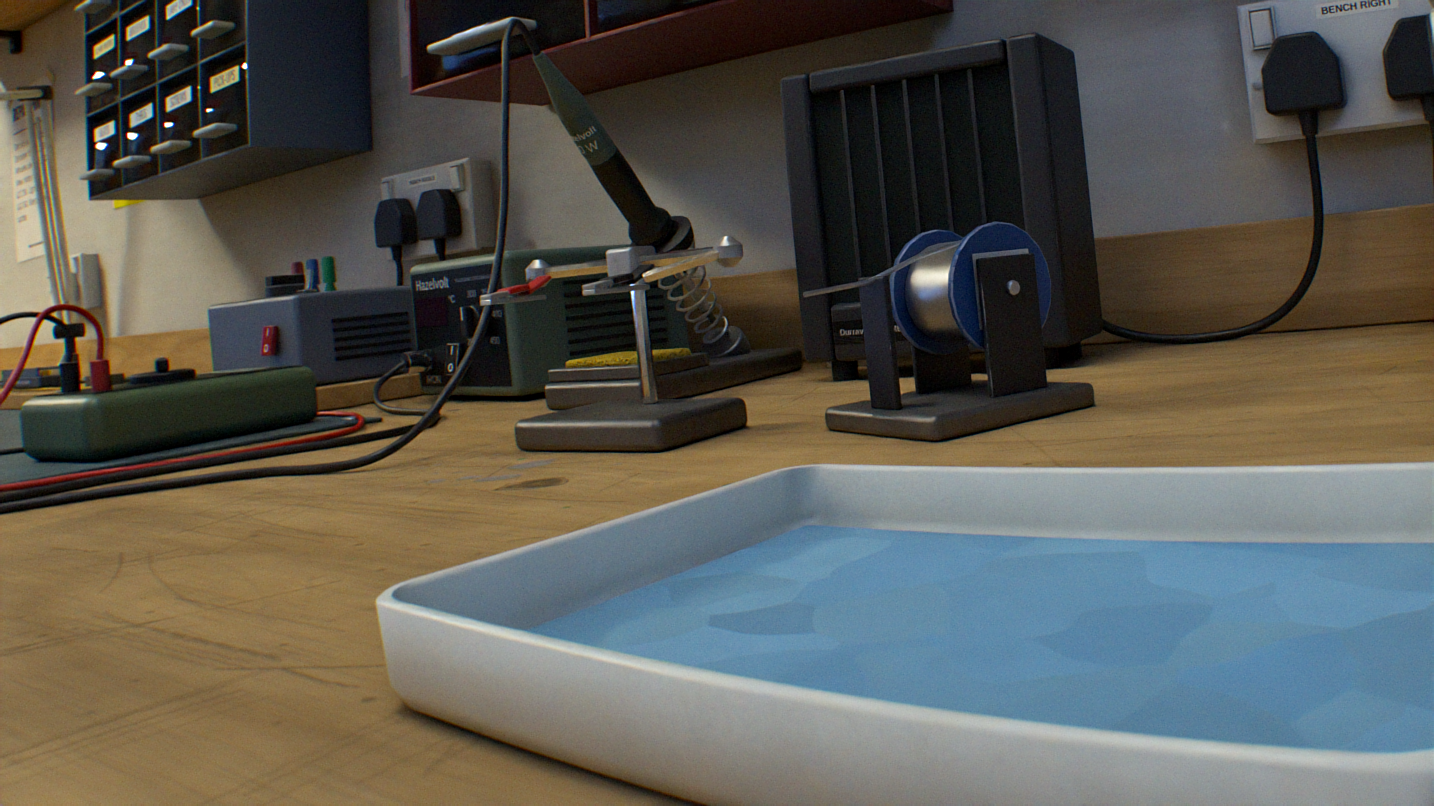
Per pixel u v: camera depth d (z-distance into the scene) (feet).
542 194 3.202
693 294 2.339
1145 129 2.383
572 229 3.148
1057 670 0.493
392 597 0.536
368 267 3.626
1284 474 0.674
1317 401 1.309
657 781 0.426
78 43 4.867
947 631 0.564
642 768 0.427
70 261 4.737
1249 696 0.435
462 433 1.787
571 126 2.027
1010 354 1.448
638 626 0.608
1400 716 0.393
